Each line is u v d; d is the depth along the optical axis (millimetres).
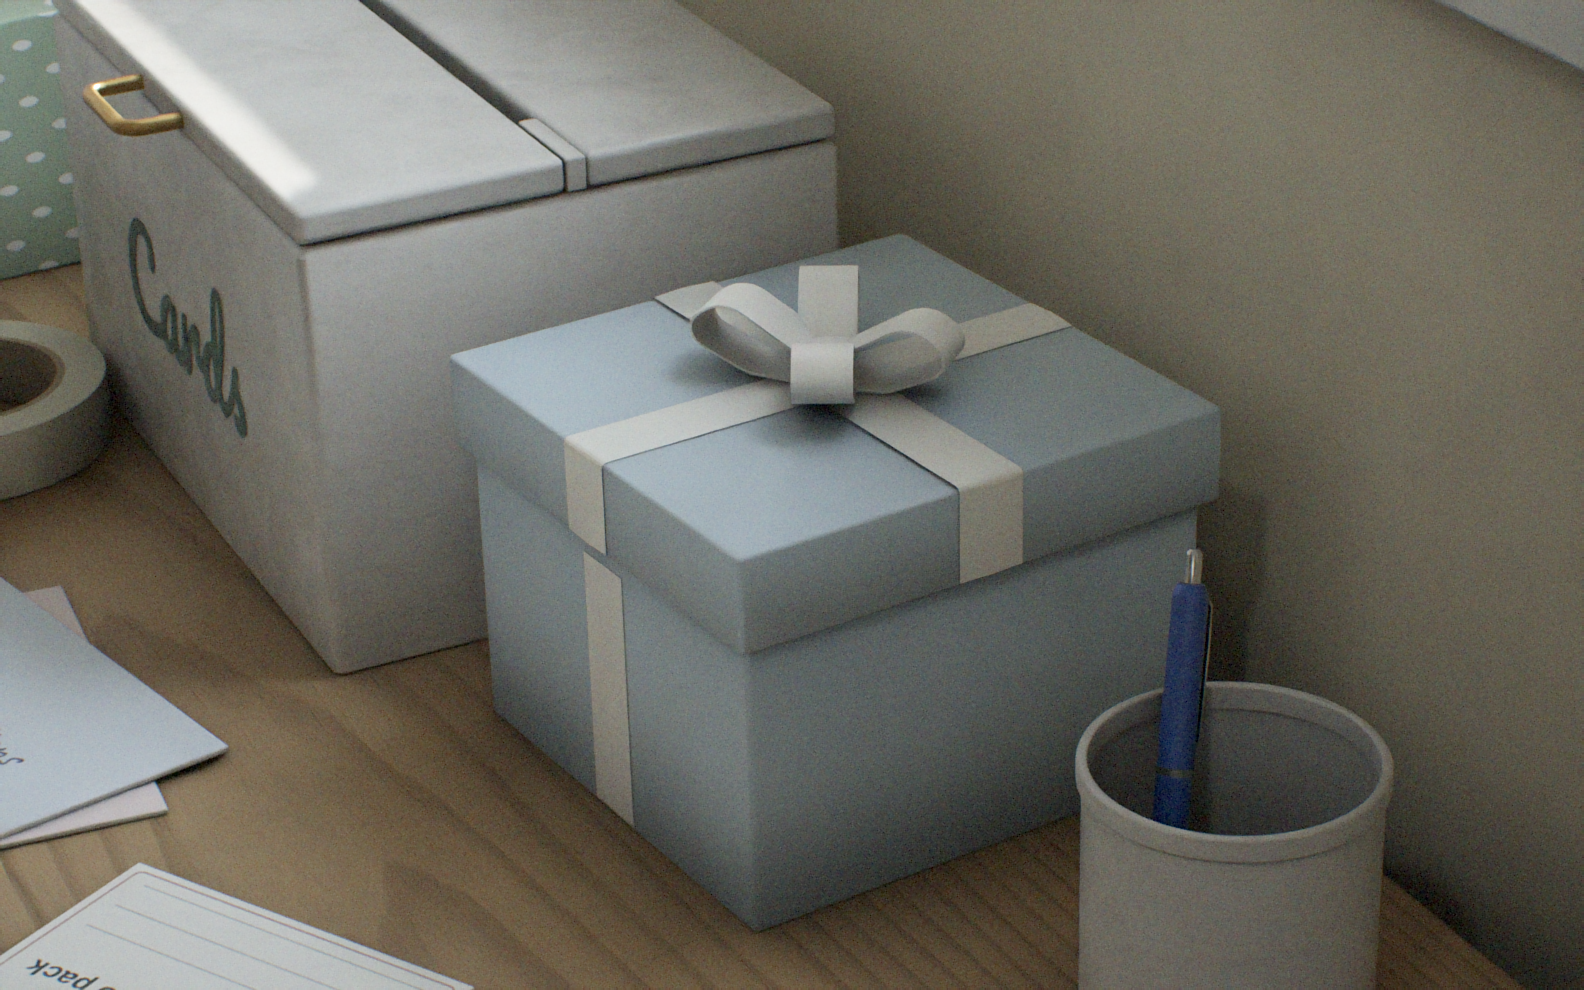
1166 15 1154
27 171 1501
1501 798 1079
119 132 1219
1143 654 1106
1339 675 1146
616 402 1095
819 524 1019
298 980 1039
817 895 1068
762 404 1089
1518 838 1075
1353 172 1078
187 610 1248
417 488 1189
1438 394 1063
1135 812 996
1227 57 1127
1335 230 1093
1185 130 1159
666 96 1217
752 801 1042
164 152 1254
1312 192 1100
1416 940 1049
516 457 1105
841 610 1027
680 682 1060
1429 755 1109
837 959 1047
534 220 1171
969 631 1063
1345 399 1109
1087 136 1217
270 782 1144
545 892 1083
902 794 1072
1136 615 1098
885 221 1369
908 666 1055
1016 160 1265
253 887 1089
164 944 1057
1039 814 1106
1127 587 1092
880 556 1028
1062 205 1242
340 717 1180
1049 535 1061
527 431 1094
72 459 1343
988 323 1139
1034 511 1054
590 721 1119
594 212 1180
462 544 1205
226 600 1254
